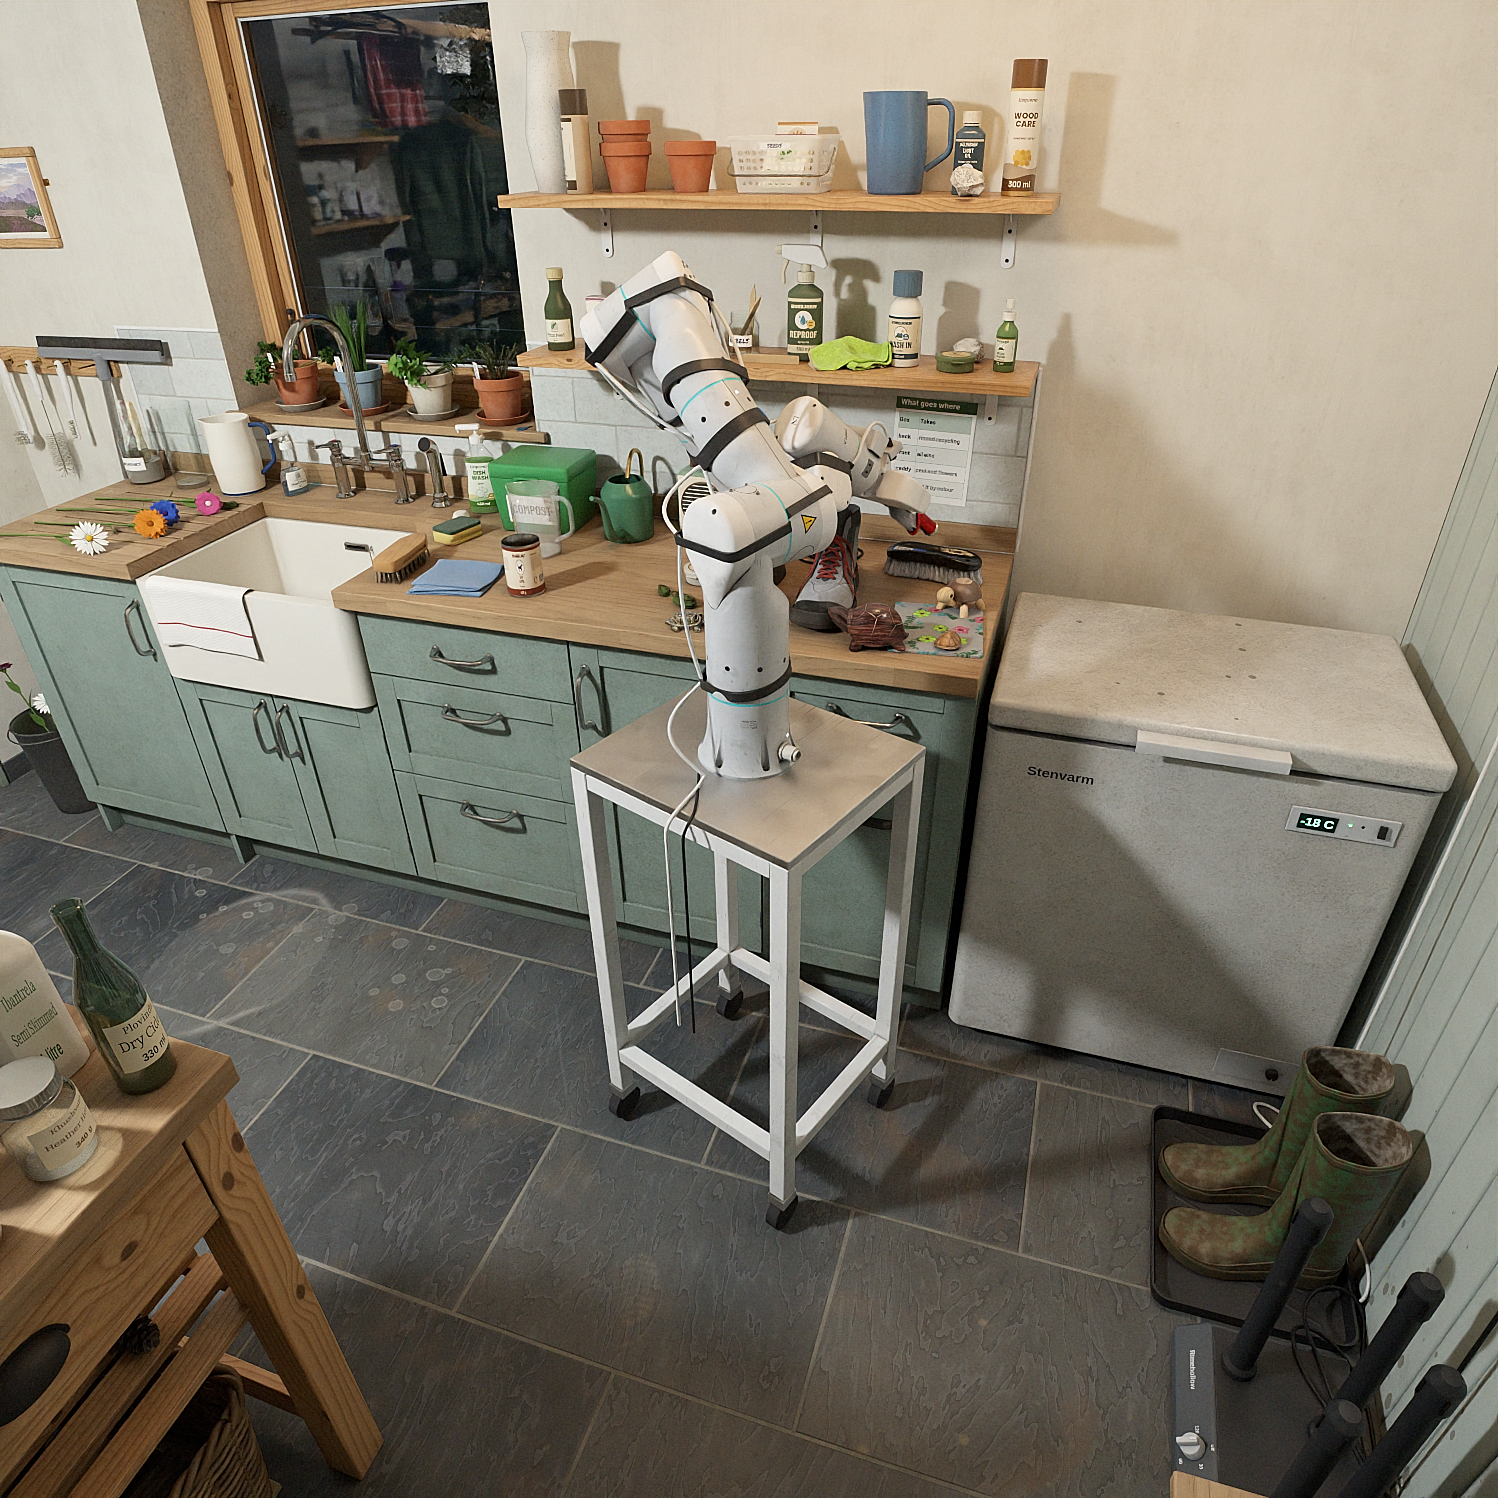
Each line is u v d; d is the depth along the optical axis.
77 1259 0.929
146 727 2.558
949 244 1.931
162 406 2.733
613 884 2.296
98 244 2.529
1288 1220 1.641
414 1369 1.617
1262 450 1.942
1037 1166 1.927
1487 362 1.750
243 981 2.370
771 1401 1.573
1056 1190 1.882
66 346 2.689
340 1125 2.023
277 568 2.643
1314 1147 1.556
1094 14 1.675
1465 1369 1.297
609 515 2.243
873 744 1.614
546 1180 1.915
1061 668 1.843
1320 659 1.864
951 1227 1.822
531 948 2.457
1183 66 1.674
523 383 2.451
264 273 2.603
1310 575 2.031
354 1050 2.189
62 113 2.369
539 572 2.011
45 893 2.645
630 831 2.205
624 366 1.524
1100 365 1.957
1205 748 1.641
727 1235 1.816
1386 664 1.845
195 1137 1.053
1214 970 1.897
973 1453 1.504
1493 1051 1.384
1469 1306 1.319
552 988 2.343
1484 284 1.694
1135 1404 1.558
